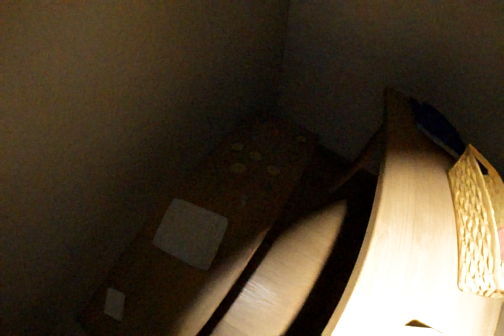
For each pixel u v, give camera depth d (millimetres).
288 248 857
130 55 253
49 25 79
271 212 519
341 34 568
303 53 754
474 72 242
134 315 331
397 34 409
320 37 637
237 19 424
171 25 282
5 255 104
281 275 783
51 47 107
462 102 370
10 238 122
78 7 101
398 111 375
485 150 366
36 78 111
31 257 176
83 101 219
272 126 718
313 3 513
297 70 853
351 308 149
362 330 132
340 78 746
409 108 400
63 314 268
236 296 724
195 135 603
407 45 413
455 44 243
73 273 313
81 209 308
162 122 441
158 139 460
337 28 556
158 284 391
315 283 757
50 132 180
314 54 726
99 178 333
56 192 230
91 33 155
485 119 302
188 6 275
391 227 202
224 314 673
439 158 289
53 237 239
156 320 335
